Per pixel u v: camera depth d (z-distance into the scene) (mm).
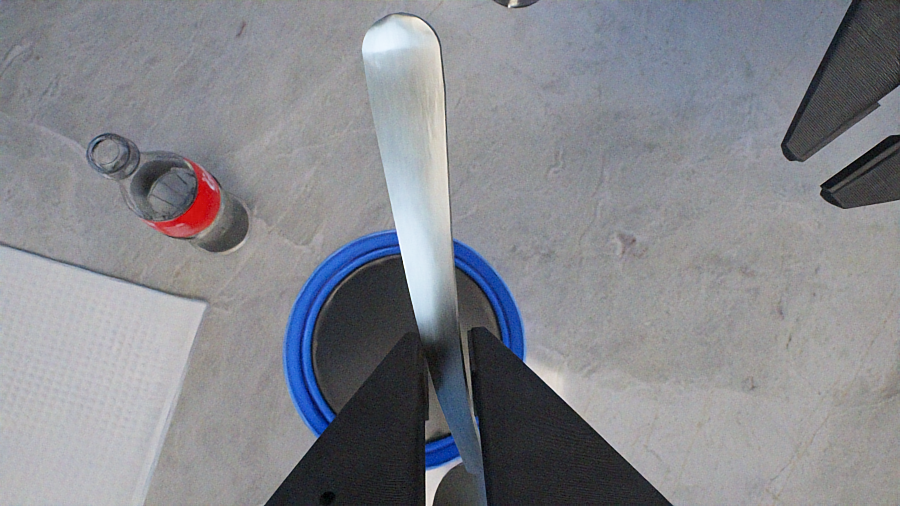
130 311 463
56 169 494
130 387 460
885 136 519
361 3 523
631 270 496
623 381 483
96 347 462
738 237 503
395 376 156
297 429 470
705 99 520
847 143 518
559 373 482
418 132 147
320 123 506
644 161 510
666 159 511
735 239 502
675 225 503
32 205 489
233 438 467
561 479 125
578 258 496
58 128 499
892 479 478
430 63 143
